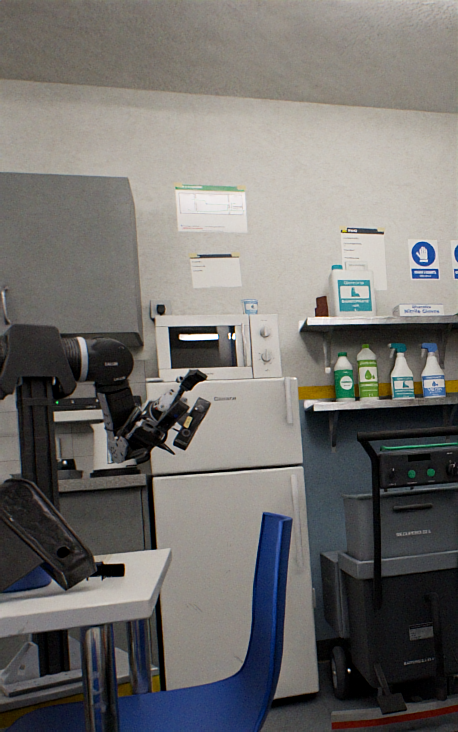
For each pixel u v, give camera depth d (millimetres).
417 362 3703
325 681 3168
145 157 3349
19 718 1385
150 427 1702
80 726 1343
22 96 3204
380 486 2451
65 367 1678
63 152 3244
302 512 2893
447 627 2644
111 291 2982
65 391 1675
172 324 2921
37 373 1642
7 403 3125
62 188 2943
